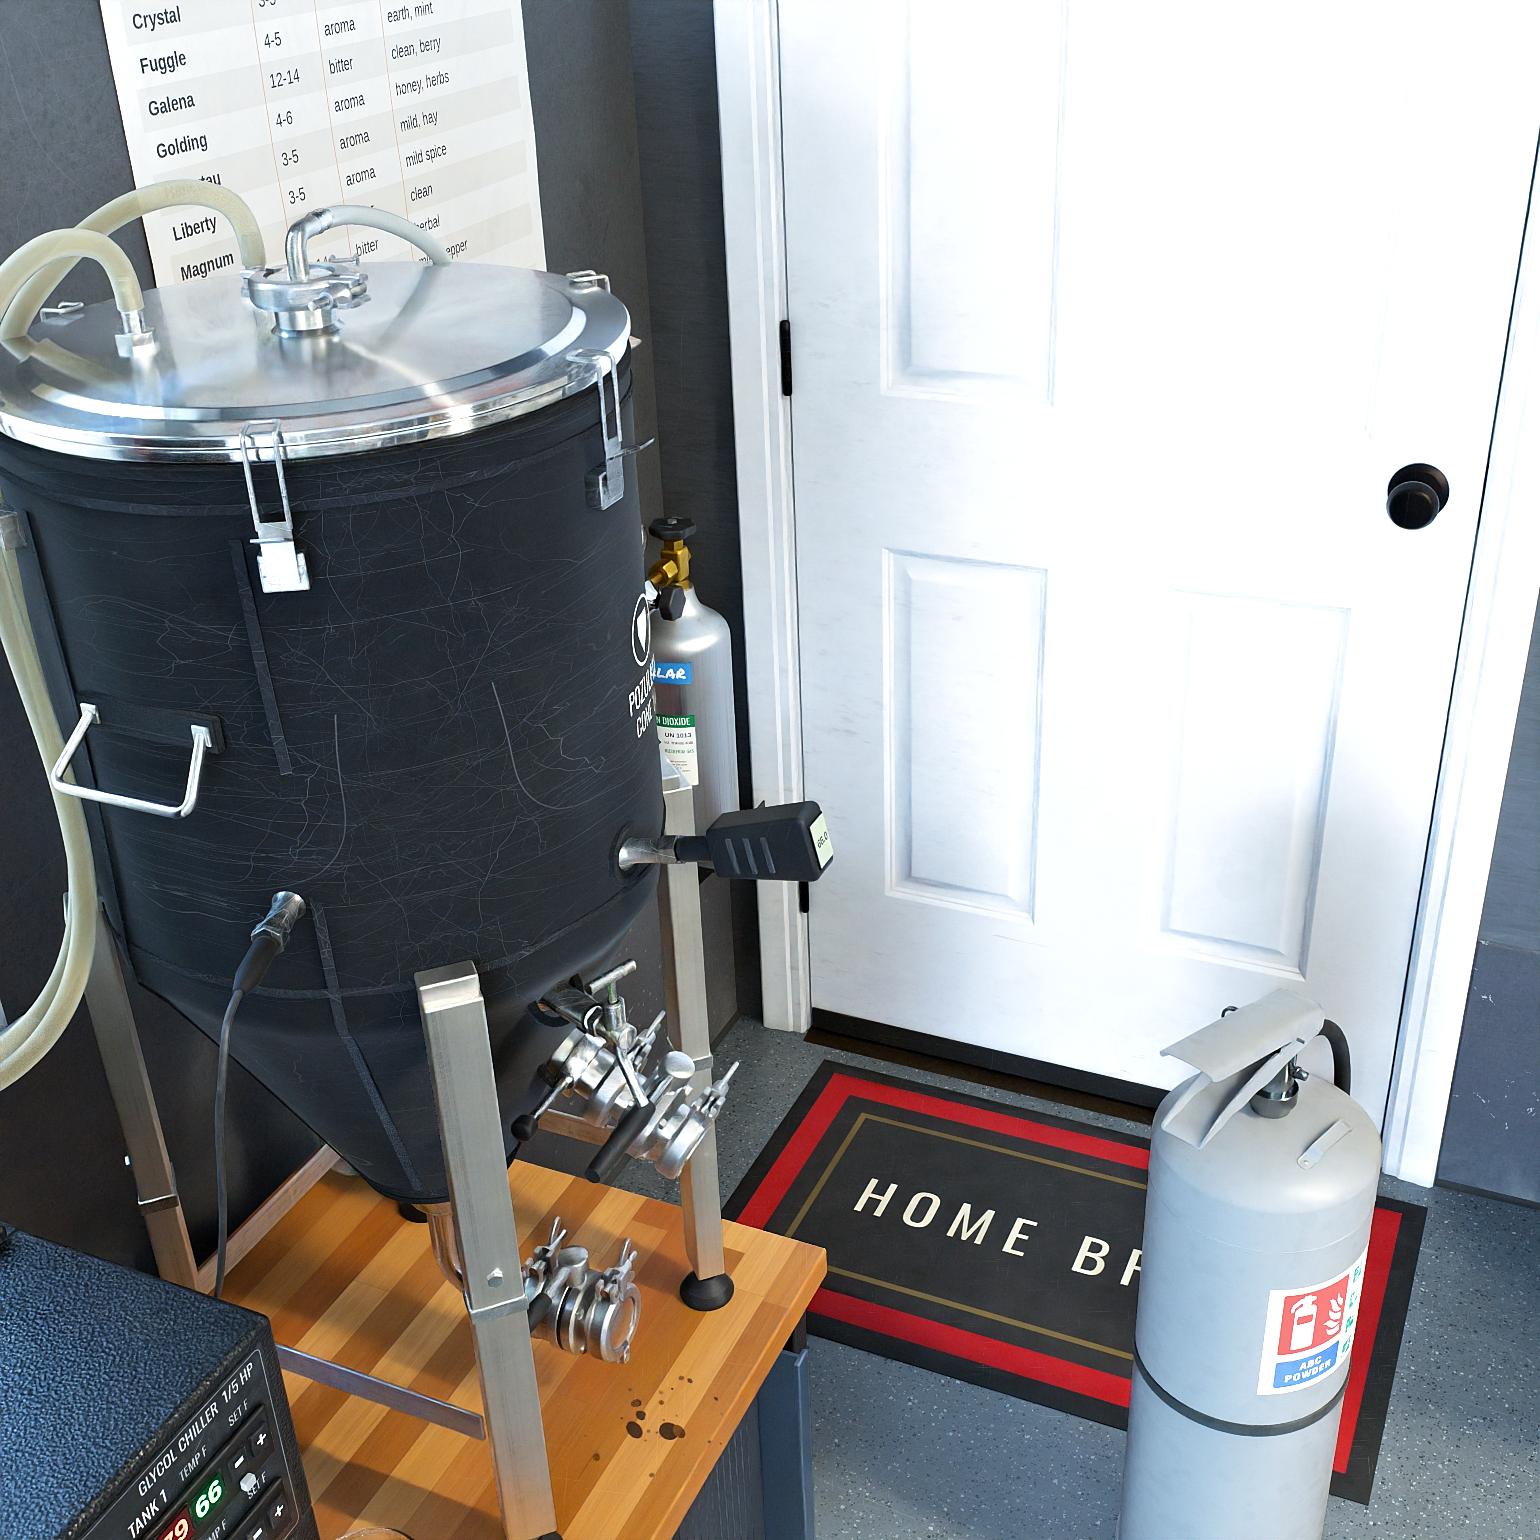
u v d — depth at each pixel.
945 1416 2.113
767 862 1.174
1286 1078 1.581
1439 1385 2.127
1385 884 2.267
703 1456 1.488
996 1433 2.089
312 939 1.133
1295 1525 1.746
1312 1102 1.622
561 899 1.194
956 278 2.142
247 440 0.976
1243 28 1.892
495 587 1.069
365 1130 1.313
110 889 1.198
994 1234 2.362
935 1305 2.257
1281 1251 1.563
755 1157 2.523
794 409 2.307
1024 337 2.141
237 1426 1.136
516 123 1.979
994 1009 2.612
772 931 2.696
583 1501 1.451
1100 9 1.940
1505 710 2.084
